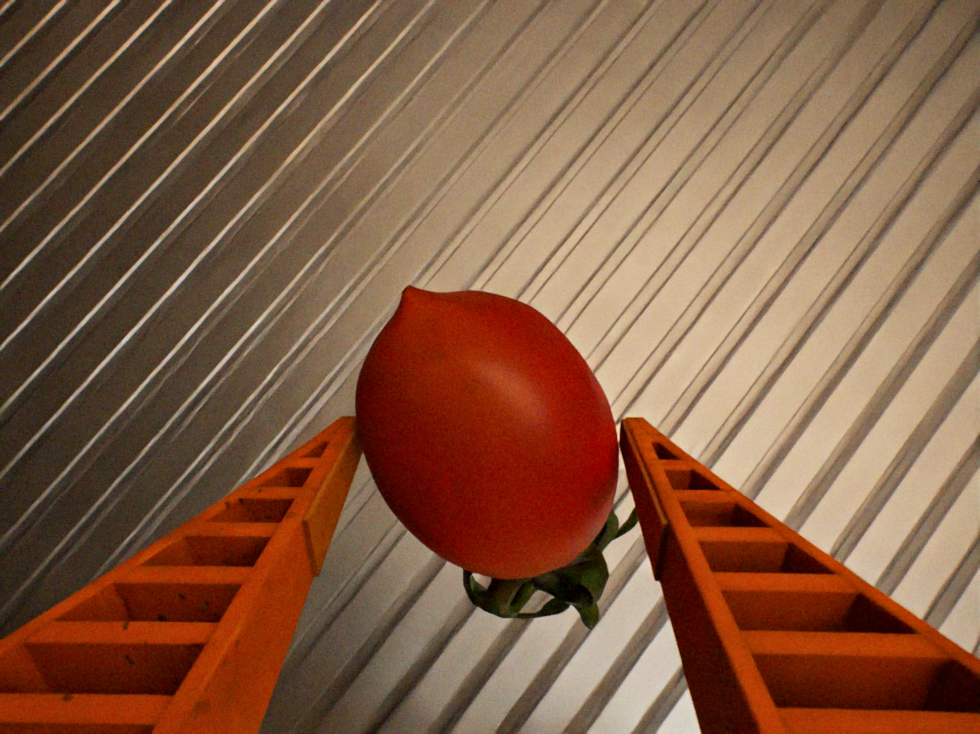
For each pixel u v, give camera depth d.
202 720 0.067
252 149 0.411
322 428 0.370
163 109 0.411
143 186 0.402
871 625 0.080
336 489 0.115
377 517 0.360
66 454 0.373
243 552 0.096
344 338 0.380
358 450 0.132
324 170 0.400
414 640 0.347
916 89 0.396
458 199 0.393
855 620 0.083
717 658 0.074
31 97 0.422
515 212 0.390
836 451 0.369
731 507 0.102
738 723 0.067
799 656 0.072
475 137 0.400
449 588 0.352
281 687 0.346
